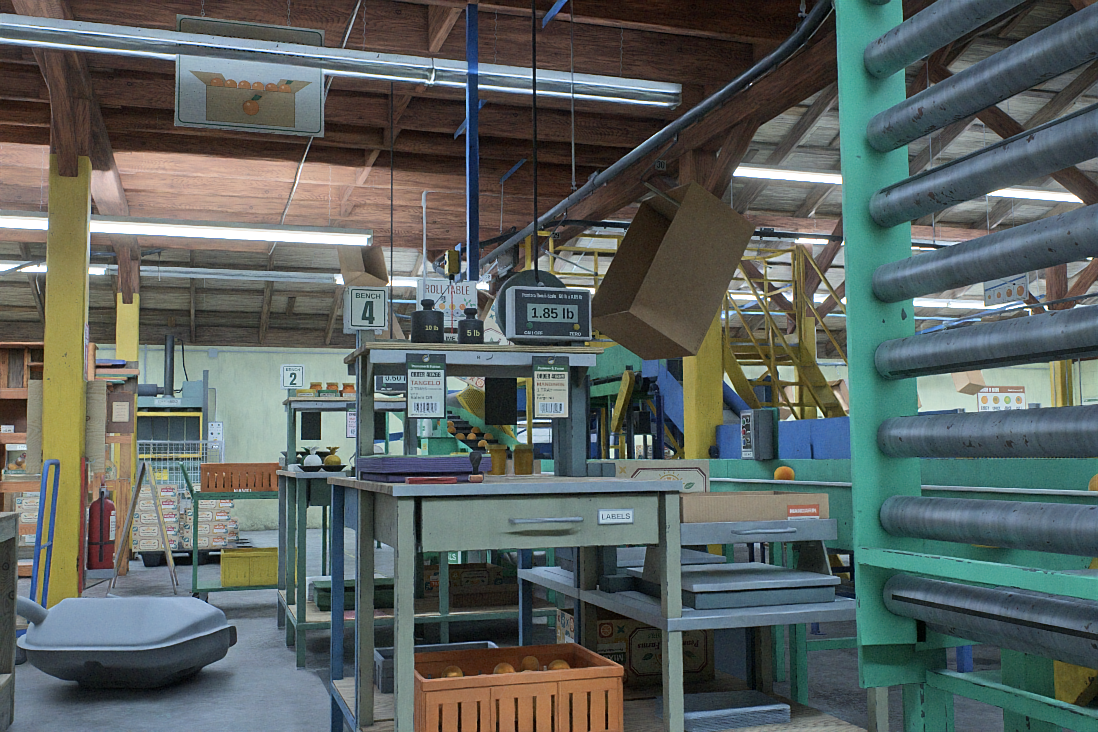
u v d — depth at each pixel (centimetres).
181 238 1043.3
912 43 123.5
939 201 119.4
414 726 258.0
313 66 467.2
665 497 256.9
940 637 130.2
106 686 437.1
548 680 257.8
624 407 772.9
